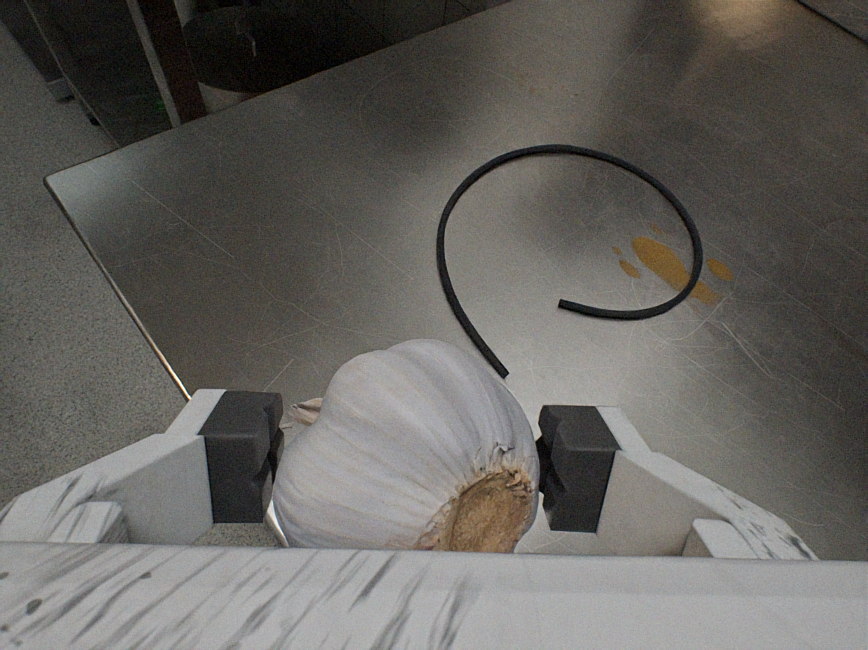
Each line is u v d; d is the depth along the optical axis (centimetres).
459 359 9.3
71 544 5.2
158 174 36.1
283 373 30.1
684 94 48.0
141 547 5.2
